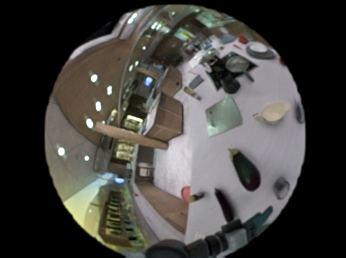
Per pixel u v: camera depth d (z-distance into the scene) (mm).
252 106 257
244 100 298
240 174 196
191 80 826
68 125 450
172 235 332
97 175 2105
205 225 234
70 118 434
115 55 808
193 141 565
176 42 3379
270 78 121
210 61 408
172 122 2128
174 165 2183
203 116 544
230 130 353
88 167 1346
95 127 1505
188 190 1224
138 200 1388
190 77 869
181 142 2217
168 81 2896
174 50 4112
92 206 464
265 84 167
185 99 2676
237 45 238
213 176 359
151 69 4609
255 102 241
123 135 1980
